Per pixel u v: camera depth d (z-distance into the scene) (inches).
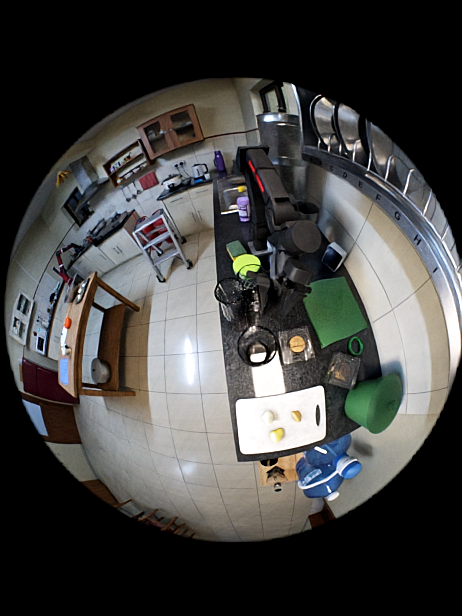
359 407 8.83
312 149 6.45
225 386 46.46
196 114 18.79
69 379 20.50
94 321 72.01
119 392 39.71
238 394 15.69
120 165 32.63
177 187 54.07
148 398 47.35
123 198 57.15
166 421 42.60
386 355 11.69
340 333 16.12
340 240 19.30
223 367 49.38
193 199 59.37
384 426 5.11
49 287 45.42
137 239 50.55
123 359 56.48
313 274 8.64
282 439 11.97
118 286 79.28
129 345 59.06
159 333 58.95
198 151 44.93
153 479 26.73
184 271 71.10
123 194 54.48
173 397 46.78
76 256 64.57
